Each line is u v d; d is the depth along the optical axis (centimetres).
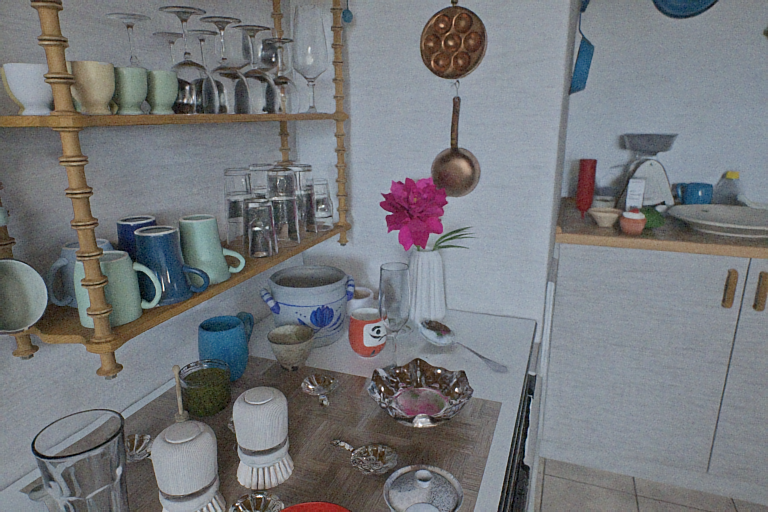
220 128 102.7
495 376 95.1
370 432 78.6
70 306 70.1
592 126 199.9
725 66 179.7
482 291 124.1
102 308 58.9
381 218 128.7
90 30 73.7
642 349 157.6
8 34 63.4
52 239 71.3
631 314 156.1
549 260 127.8
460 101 113.2
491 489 66.6
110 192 79.5
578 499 169.6
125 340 61.7
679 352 154.0
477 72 111.4
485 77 111.1
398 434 78.0
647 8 183.4
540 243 116.2
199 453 57.6
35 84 56.4
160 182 89.0
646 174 179.0
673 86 186.8
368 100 121.9
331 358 102.5
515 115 110.9
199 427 60.4
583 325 162.2
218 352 89.8
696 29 179.9
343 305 108.0
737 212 170.4
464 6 108.8
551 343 167.5
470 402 86.5
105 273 61.9
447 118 116.4
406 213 103.3
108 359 60.8
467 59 110.3
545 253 116.3
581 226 164.4
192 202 97.0
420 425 79.7
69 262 68.3
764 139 181.3
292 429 79.4
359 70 120.7
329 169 130.4
